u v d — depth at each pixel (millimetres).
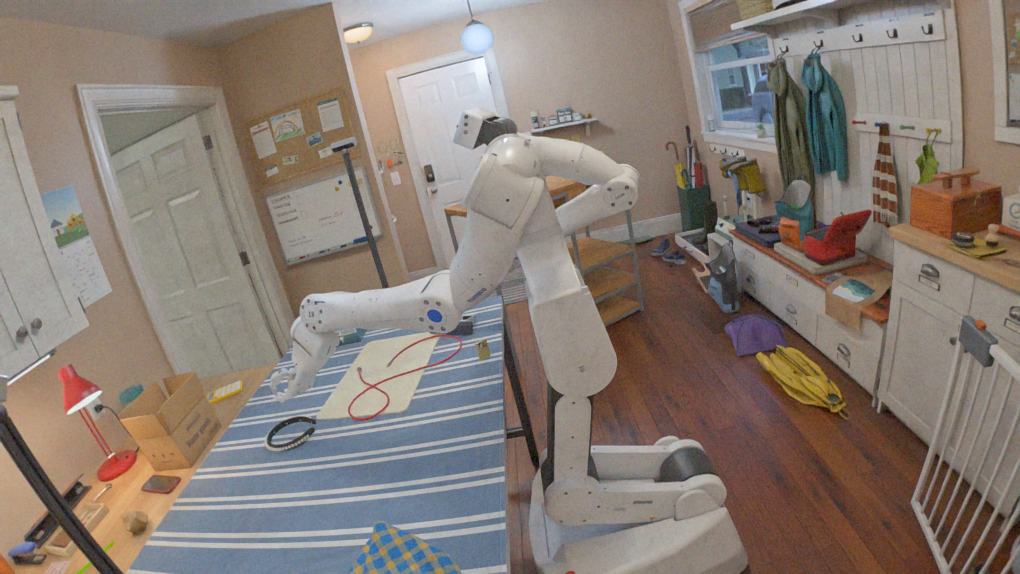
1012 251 993
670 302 3237
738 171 2969
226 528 850
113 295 1521
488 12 3885
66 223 1304
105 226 1520
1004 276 911
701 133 4011
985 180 1251
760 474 1635
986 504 1067
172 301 2878
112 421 1377
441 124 4248
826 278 1993
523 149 724
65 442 1134
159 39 1921
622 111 4246
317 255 2933
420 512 834
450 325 863
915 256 1319
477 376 1277
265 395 1429
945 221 1189
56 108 1261
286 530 831
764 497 1526
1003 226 1076
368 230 1651
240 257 2776
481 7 3638
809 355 2234
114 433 1371
